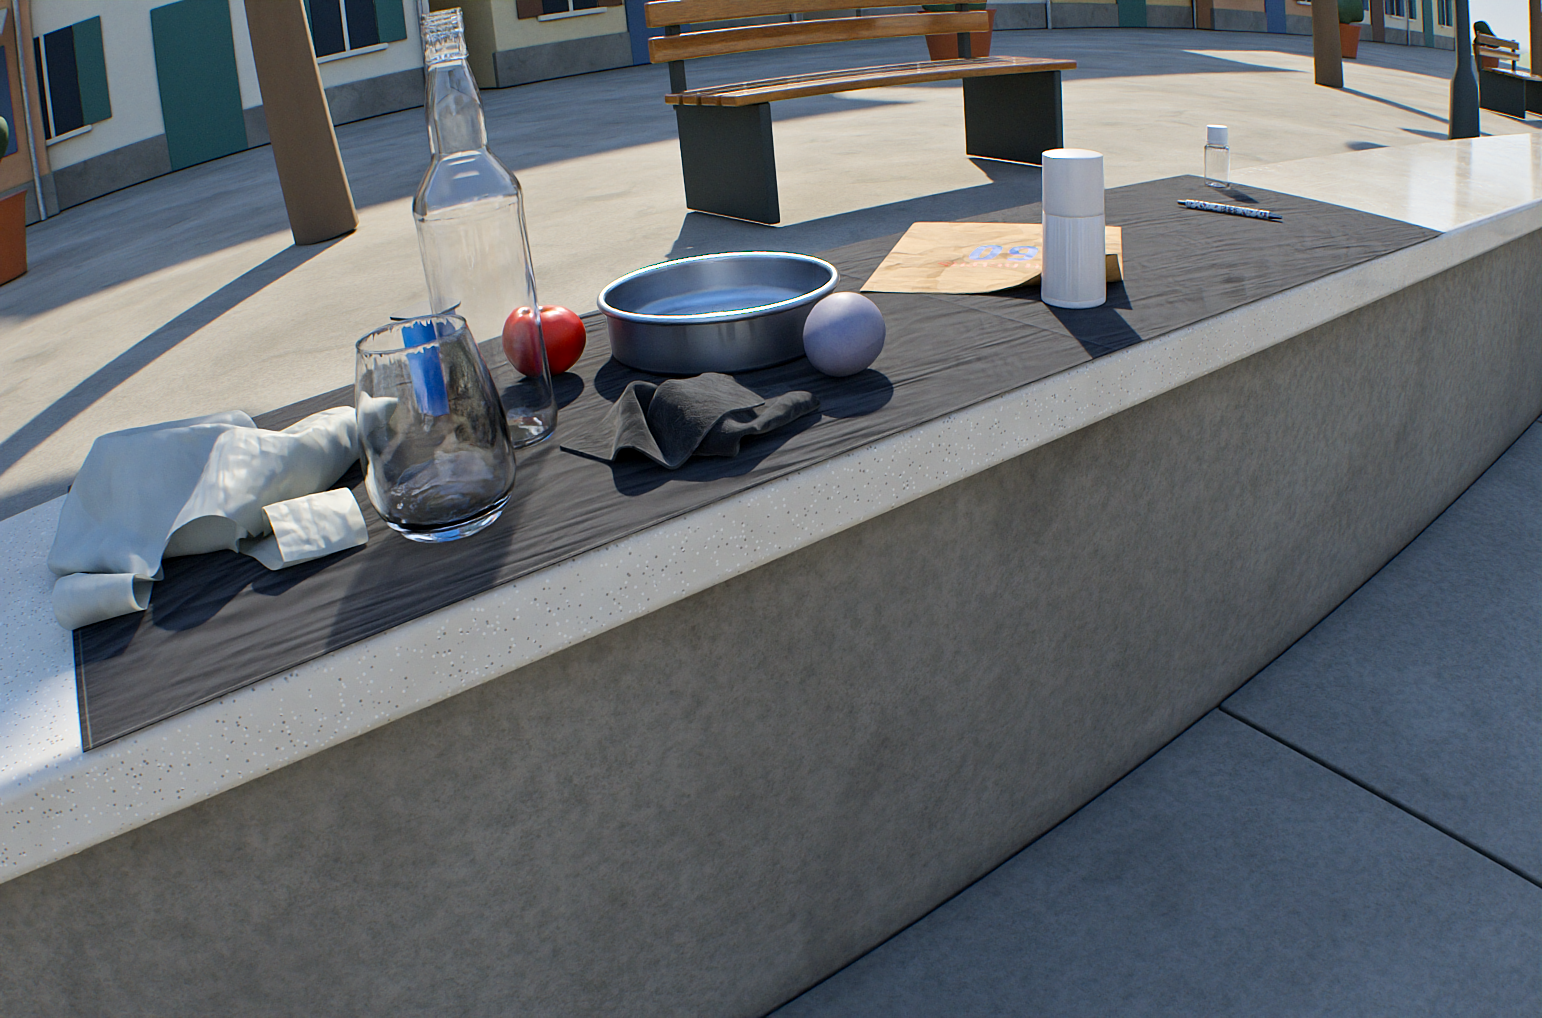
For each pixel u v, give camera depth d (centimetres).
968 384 76.4
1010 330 86.5
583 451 70.9
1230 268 100.7
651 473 67.4
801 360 83.7
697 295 96.9
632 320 81.0
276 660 51.5
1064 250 88.4
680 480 66.1
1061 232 87.9
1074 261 88.5
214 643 53.4
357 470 72.7
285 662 51.3
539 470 69.4
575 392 82.0
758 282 96.4
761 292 96.5
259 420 85.0
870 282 101.7
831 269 88.2
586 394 81.3
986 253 109.3
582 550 59.2
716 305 95.6
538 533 61.5
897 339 86.5
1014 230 118.1
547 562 58.3
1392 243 110.3
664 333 80.8
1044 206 88.7
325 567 60.1
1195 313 88.0
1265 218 120.6
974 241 114.3
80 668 52.0
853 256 112.2
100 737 46.1
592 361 88.3
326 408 85.5
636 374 84.3
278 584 58.8
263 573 60.1
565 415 77.8
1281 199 131.9
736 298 96.8
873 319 76.9
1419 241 111.6
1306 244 109.3
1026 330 86.3
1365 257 104.3
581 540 60.2
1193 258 104.5
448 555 60.0
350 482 70.9
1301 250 106.9
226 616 55.9
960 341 84.9
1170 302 91.1
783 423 71.0
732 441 67.0
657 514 62.2
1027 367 78.6
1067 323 87.3
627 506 63.5
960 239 115.5
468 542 61.3
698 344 80.5
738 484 64.8
